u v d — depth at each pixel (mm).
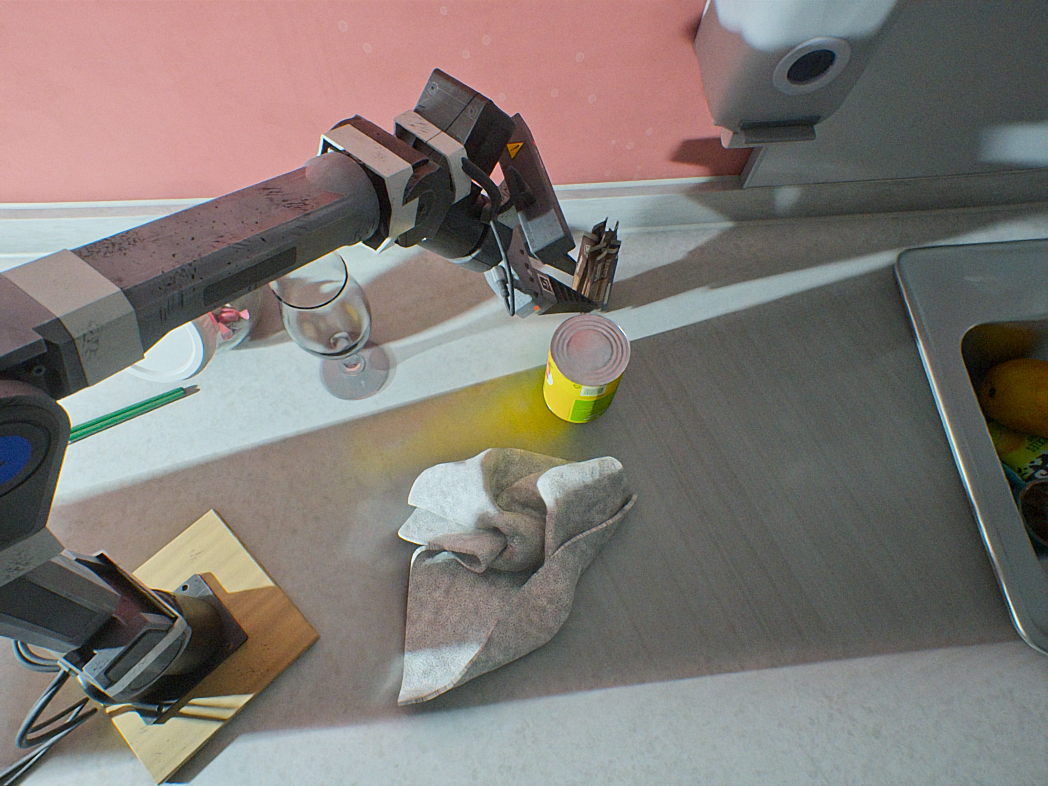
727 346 750
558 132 677
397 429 706
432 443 701
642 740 605
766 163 720
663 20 571
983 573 666
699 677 625
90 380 310
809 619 646
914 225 814
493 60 594
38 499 300
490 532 636
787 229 809
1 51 564
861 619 647
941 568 666
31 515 302
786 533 675
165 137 650
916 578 662
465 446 701
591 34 577
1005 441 857
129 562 652
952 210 821
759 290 778
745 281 782
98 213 725
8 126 631
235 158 680
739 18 482
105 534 661
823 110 535
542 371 735
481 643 626
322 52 575
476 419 712
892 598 655
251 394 718
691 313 765
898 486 695
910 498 691
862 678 628
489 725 606
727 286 779
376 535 665
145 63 575
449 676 612
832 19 455
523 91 627
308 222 381
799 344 753
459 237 529
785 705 618
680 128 685
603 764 597
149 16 538
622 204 760
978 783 601
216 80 594
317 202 390
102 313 297
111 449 693
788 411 723
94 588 420
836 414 723
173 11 535
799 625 643
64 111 617
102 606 429
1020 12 583
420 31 563
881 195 784
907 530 679
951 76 634
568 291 661
